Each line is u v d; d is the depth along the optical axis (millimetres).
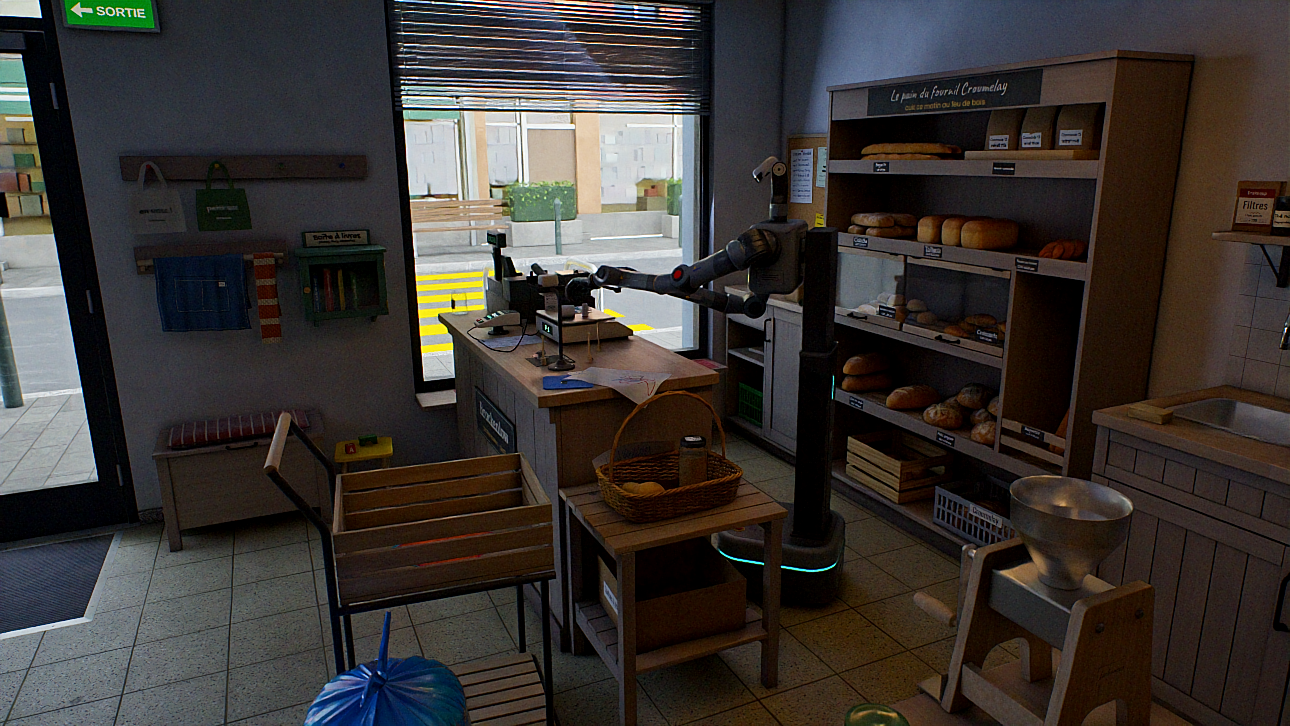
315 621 3011
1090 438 2874
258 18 3593
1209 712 2260
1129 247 2745
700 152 4704
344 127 3831
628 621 2324
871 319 3712
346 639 2428
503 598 3159
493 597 3167
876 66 4048
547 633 2167
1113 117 2581
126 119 3468
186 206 3628
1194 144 2721
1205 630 2251
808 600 3035
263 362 3899
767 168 2866
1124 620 991
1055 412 3221
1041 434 2943
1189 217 2762
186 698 2586
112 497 3767
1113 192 2655
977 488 3713
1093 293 2718
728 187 4762
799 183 4704
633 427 2747
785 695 2580
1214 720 2250
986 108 3009
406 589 2030
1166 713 1123
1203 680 2271
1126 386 2897
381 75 3851
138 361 3677
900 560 3433
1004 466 3111
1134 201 2707
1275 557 2063
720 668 2718
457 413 4098
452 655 2799
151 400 3732
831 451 3136
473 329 3571
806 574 3008
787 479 4301
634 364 2950
